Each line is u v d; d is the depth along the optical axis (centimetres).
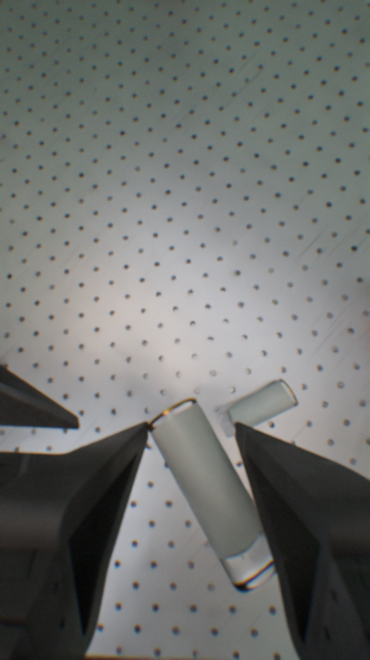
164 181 31.9
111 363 29.0
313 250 28.9
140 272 30.3
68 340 29.8
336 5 33.6
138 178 32.3
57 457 8.6
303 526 9.1
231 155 31.6
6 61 37.2
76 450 9.3
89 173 33.0
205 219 30.6
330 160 30.4
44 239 32.1
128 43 35.7
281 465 8.2
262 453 9.7
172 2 36.2
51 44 36.9
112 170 32.8
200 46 34.6
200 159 31.9
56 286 31.0
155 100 33.9
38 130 34.8
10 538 6.0
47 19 37.8
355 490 6.6
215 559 25.0
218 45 34.3
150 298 29.7
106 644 24.7
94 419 28.2
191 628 24.3
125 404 28.1
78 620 7.0
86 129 34.1
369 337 26.9
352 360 26.7
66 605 6.4
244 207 30.4
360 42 32.9
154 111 33.6
